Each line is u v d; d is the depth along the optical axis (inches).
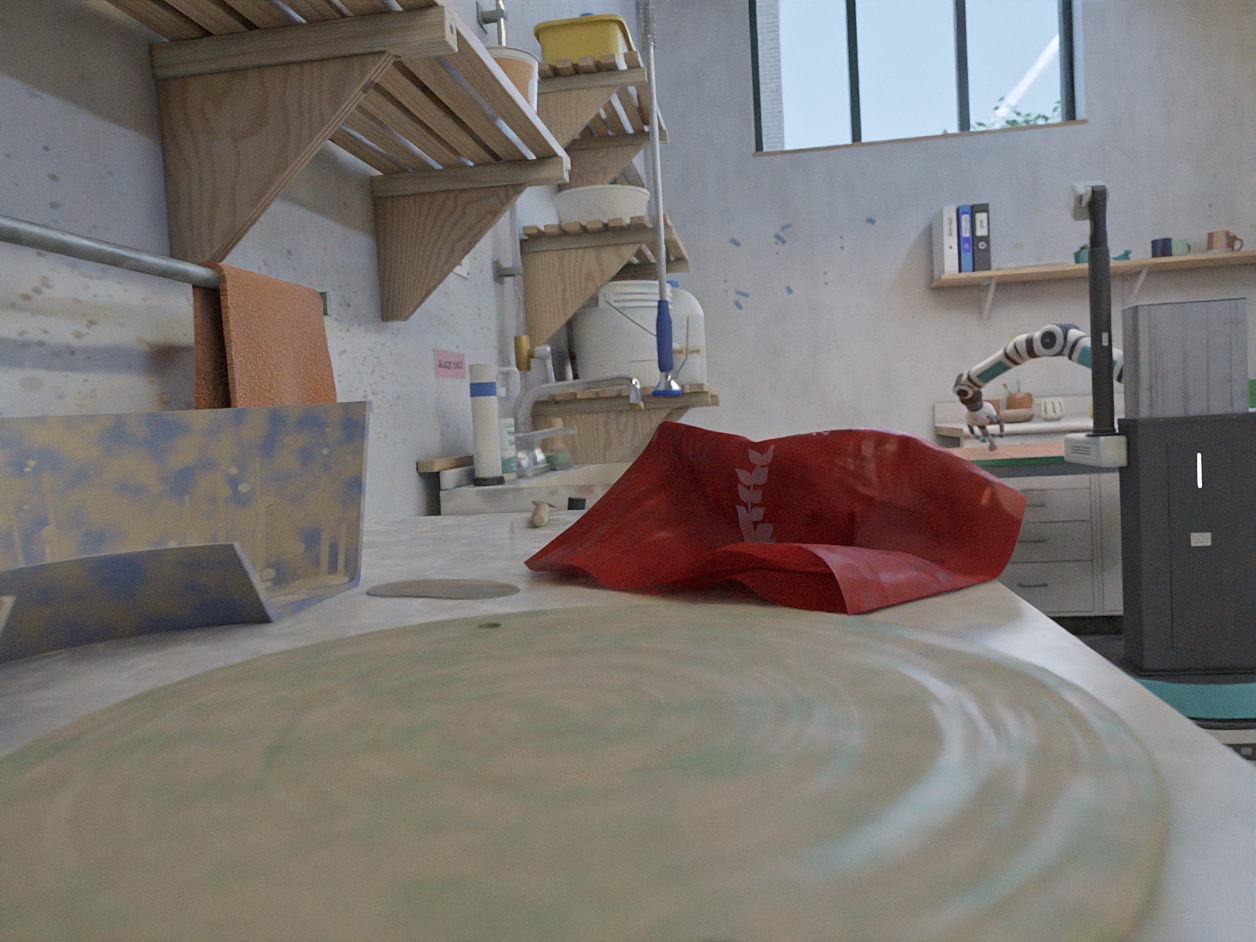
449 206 48.43
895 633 12.98
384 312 49.32
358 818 7.77
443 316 59.10
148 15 29.31
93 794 8.66
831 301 169.82
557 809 7.72
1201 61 158.10
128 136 30.03
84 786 8.88
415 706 10.85
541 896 6.31
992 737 8.78
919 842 6.77
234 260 35.77
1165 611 91.24
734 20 169.29
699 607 15.52
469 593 19.48
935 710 9.64
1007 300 165.22
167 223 31.80
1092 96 161.02
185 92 31.41
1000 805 7.30
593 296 80.54
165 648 16.09
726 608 15.31
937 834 6.88
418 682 11.88
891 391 169.22
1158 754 8.88
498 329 71.37
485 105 40.39
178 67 31.18
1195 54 158.17
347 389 44.93
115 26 29.67
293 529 21.91
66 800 8.55
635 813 7.55
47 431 20.60
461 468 56.36
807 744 8.88
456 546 27.84
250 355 29.99
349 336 45.44
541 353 71.26
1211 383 90.02
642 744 9.14
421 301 49.29
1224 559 90.19
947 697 10.04
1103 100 160.80
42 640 16.03
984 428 124.97
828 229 169.10
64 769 9.39
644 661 12.27
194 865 7.08
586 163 95.19
